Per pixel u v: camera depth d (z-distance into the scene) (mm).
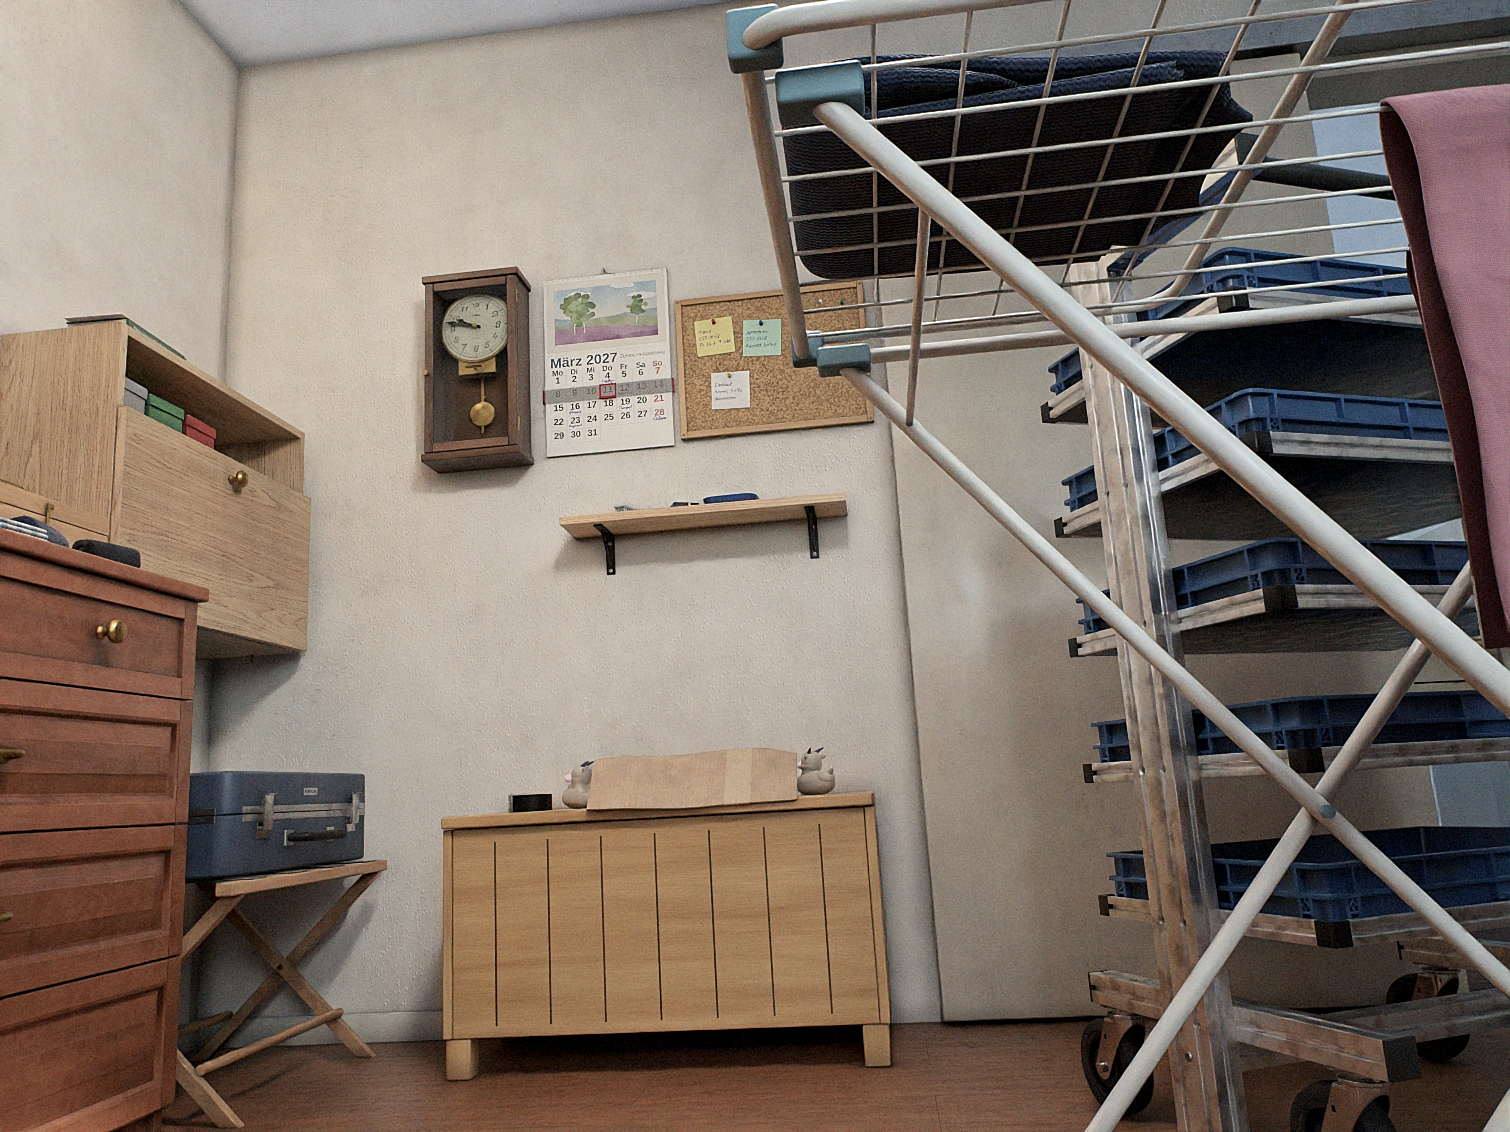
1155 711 1374
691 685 2367
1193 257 1007
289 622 2373
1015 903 2152
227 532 2168
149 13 2467
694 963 1913
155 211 2431
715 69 2658
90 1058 1446
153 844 1602
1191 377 1530
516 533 2483
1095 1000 1546
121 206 2317
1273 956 2079
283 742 2451
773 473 2439
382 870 2264
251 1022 2327
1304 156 2384
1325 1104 1165
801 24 641
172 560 1989
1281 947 2080
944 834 2194
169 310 2453
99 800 1502
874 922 1889
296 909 2373
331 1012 2149
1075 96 741
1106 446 1467
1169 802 1342
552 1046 2155
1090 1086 1560
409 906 2345
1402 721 1256
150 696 1642
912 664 2269
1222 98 795
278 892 2385
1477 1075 1601
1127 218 906
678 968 1914
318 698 2462
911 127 791
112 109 2313
